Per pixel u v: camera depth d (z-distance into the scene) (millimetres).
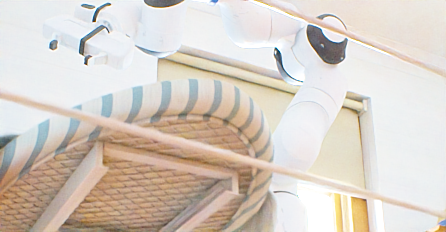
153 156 821
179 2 1608
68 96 2837
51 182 900
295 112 1711
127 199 946
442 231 3148
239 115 739
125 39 1580
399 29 3549
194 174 879
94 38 1566
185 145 516
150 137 504
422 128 3646
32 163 839
